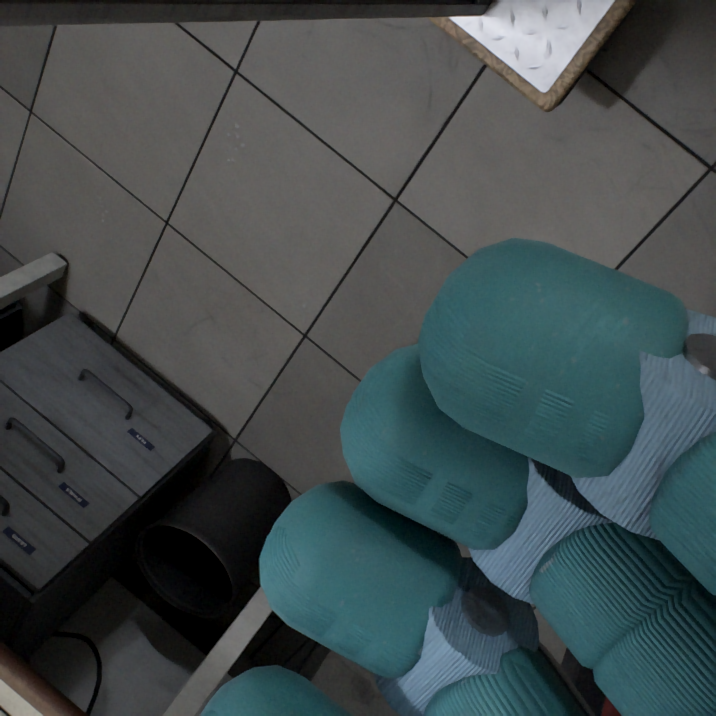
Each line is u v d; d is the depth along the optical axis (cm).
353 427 8.5
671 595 7.6
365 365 155.9
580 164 122.8
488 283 6.9
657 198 120.6
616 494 7.1
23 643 152.2
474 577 9.4
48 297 182.8
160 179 155.6
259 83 138.2
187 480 191.6
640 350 6.7
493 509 8.3
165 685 198.8
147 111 149.9
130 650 200.0
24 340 164.3
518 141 125.0
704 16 107.9
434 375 7.2
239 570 160.8
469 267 7.2
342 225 144.1
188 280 164.1
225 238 155.7
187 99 145.3
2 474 143.9
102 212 165.2
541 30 100.3
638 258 125.7
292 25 131.3
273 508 173.4
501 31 102.3
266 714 8.6
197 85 143.2
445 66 124.4
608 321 6.7
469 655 8.6
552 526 8.1
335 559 8.7
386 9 83.0
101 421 161.0
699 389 6.4
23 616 137.3
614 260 127.3
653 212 121.7
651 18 110.4
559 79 102.1
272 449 175.8
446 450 8.2
